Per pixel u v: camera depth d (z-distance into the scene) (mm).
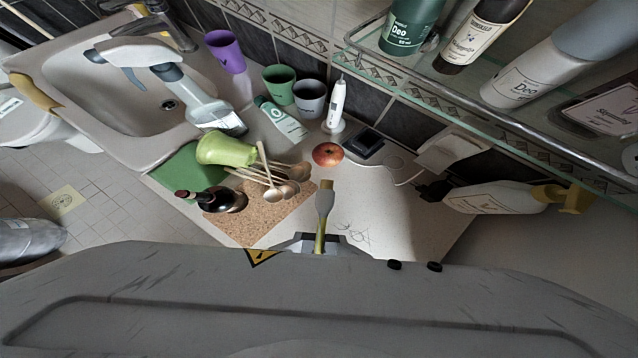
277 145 462
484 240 385
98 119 476
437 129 369
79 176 1270
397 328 56
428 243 395
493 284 79
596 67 183
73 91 557
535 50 147
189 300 58
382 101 390
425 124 376
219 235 388
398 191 432
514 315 63
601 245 238
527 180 348
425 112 351
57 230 1071
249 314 57
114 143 447
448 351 51
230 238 386
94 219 1179
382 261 92
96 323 50
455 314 61
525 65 153
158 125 616
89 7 1140
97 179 1267
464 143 303
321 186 147
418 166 455
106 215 1190
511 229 359
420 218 413
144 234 1158
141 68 673
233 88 513
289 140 468
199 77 561
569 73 143
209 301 58
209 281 67
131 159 434
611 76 182
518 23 188
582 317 63
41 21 1091
